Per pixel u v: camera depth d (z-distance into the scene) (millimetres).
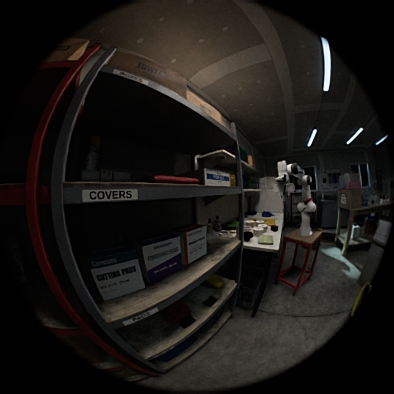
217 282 751
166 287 356
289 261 1496
